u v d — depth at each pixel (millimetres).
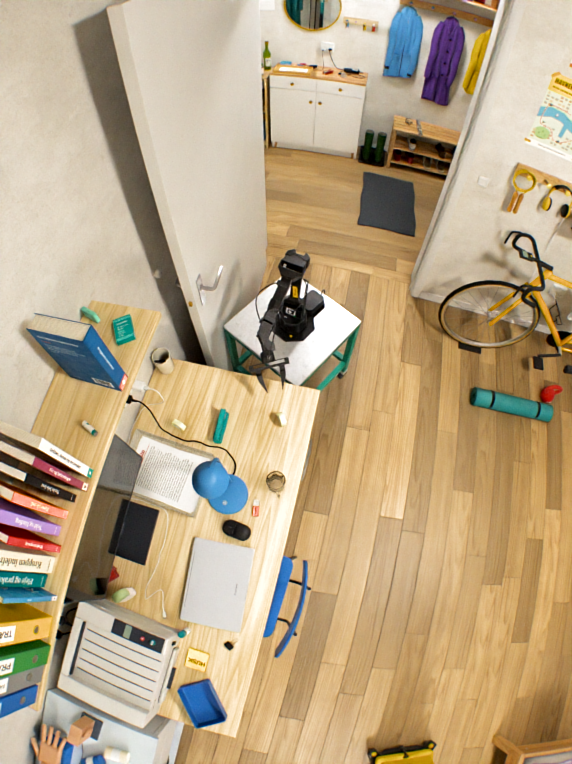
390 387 2429
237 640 1188
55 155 738
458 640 1746
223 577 1276
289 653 1756
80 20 597
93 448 883
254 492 1431
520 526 2020
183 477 1444
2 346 747
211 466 1068
